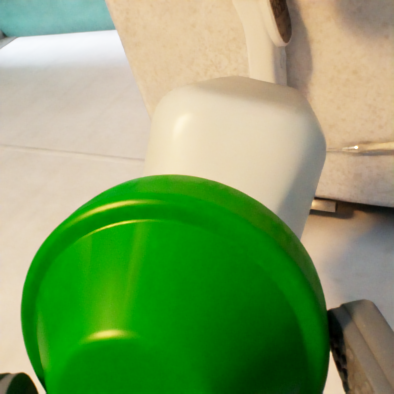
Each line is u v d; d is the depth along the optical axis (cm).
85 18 124.2
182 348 7.5
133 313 7.7
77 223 9.3
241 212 8.9
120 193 9.3
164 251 8.4
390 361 8.4
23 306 10.3
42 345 9.1
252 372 8.0
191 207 8.7
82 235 9.4
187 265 8.3
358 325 9.3
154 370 7.5
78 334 7.9
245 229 8.6
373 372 8.3
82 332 7.9
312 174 14.7
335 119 39.7
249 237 8.6
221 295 8.1
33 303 10.1
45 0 126.3
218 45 39.9
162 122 14.9
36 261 9.8
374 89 36.1
